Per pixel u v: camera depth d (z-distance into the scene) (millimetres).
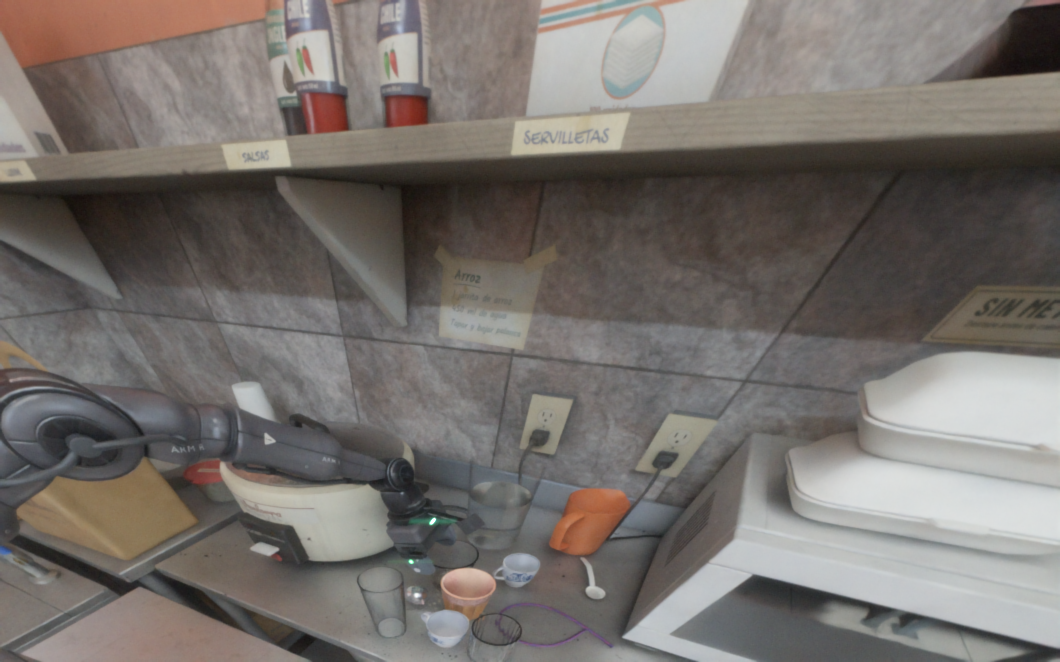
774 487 415
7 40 555
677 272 460
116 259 791
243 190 586
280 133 510
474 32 381
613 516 611
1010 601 295
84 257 782
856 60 314
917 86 204
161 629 620
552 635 578
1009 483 288
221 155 365
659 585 522
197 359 933
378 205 485
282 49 373
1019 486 287
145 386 1119
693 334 501
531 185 452
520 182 453
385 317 654
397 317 613
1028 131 202
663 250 450
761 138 236
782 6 309
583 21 259
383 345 697
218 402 1036
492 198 475
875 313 421
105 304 912
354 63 432
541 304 544
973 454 277
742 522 367
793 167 326
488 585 553
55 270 863
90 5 486
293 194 398
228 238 656
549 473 773
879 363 451
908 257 382
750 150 249
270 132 514
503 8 363
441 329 630
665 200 418
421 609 617
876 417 287
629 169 341
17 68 468
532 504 840
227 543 742
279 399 927
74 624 627
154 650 590
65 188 562
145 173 409
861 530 357
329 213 439
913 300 403
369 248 506
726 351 501
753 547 349
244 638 607
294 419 573
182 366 978
